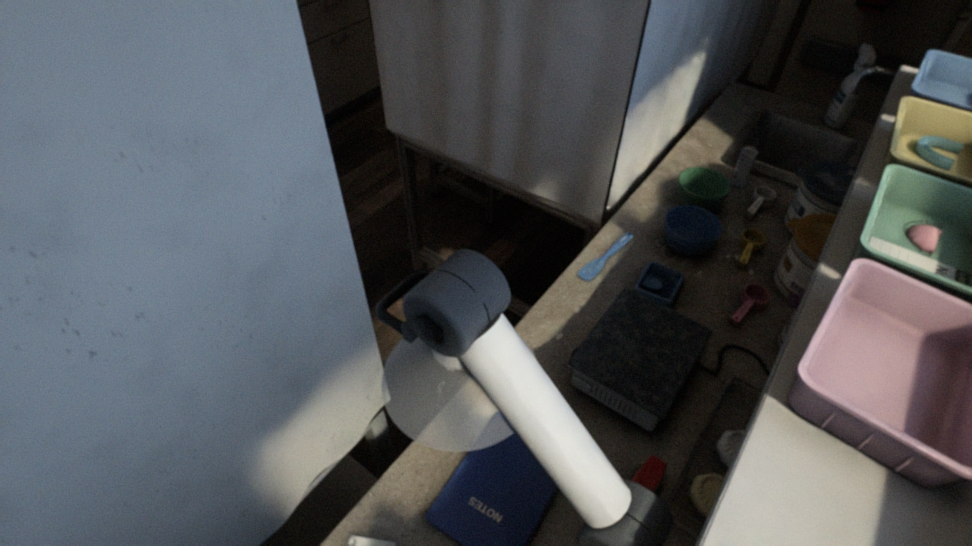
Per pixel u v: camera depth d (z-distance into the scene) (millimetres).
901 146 768
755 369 1001
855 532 404
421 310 402
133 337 517
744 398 958
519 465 856
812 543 398
